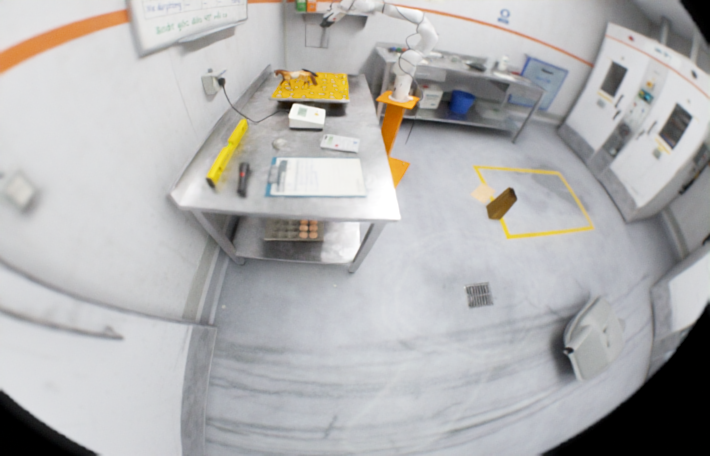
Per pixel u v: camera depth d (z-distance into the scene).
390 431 0.484
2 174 0.194
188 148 0.946
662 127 0.877
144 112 0.639
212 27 0.867
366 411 0.631
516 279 1.219
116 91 0.497
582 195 1.810
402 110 1.507
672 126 0.979
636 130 1.303
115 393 0.218
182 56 0.760
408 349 0.944
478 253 1.411
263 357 0.910
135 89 0.571
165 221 0.801
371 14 1.857
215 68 1.052
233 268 1.334
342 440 0.448
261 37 1.625
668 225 1.089
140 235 0.652
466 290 1.208
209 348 0.867
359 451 0.356
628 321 0.561
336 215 0.752
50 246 0.311
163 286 0.735
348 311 1.149
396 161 2.116
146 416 0.231
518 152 2.347
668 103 0.697
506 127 2.359
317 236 1.276
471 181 1.957
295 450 0.370
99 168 0.486
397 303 1.179
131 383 0.303
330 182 0.857
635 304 0.658
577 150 2.402
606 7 0.965
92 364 0.231
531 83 1.957
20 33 0.147
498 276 1.257
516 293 1.136
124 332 0.403
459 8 1.833
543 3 1.433
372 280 1.301
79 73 0.354
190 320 0.874
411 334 1.018
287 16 2.130
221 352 0.907
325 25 1.200
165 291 0.741
